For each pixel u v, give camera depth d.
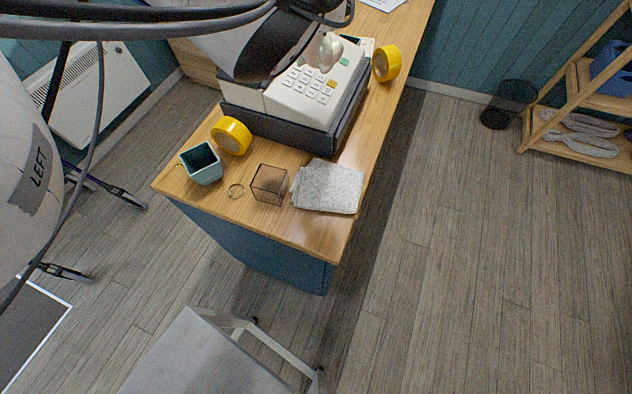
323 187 0.682
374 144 0.787
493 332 1.338
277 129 0.742
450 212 1.671
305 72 0.710
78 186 0.235
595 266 1.483
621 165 1.666
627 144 1.745
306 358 1.306
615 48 1.535
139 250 1.604
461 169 1.827
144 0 0.207
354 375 1.266
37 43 1.420
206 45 0.198
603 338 1.312
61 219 0.222
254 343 1.344
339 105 0.717
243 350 0.636
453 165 1.845
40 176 0.091
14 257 0.089
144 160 1.943
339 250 0.632
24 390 1.273
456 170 1.824
